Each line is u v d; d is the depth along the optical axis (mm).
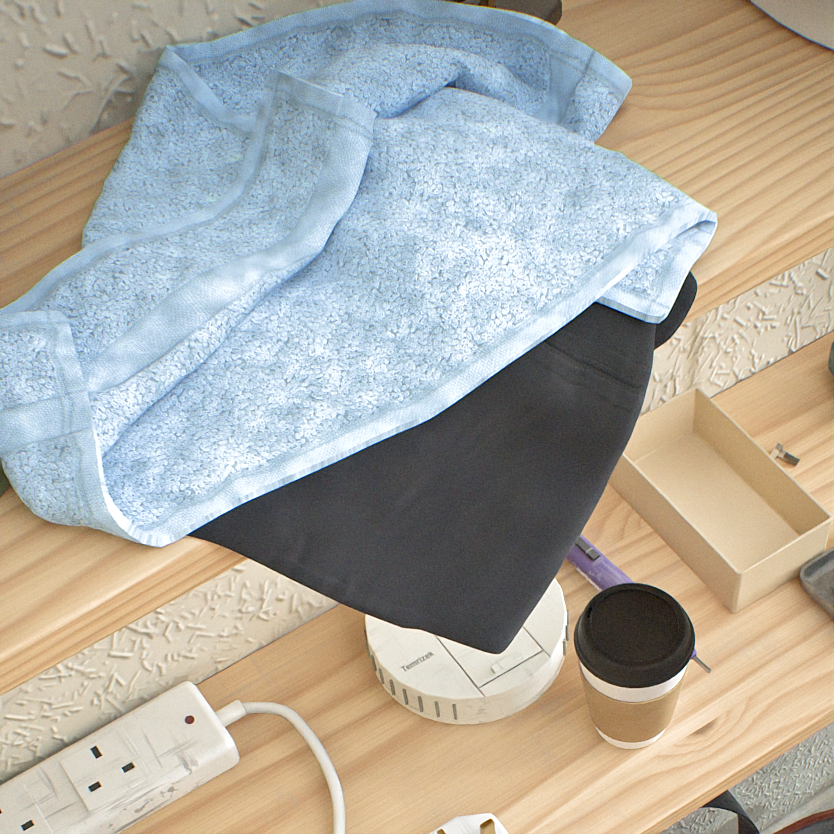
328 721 957
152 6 606
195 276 547
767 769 1723
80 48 602
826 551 981
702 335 1011
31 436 515
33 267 595
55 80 607
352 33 624
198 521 519
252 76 633
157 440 537
